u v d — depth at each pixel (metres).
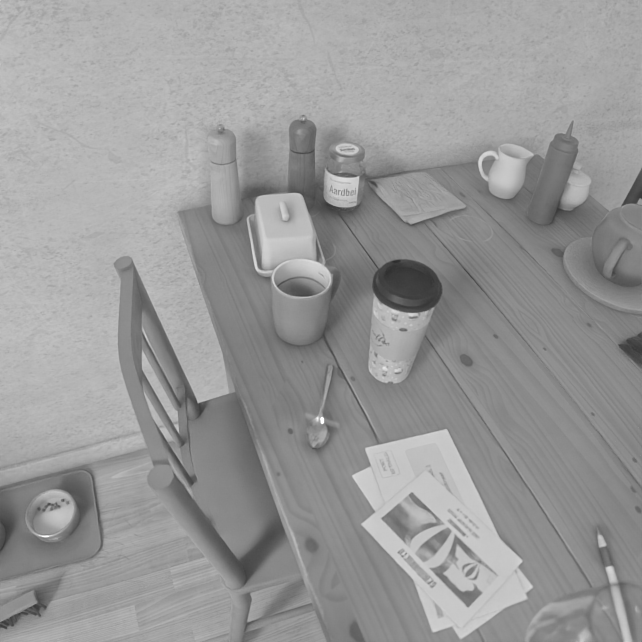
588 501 0.585
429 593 0.509
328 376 0.703
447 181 1.074
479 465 0.618
